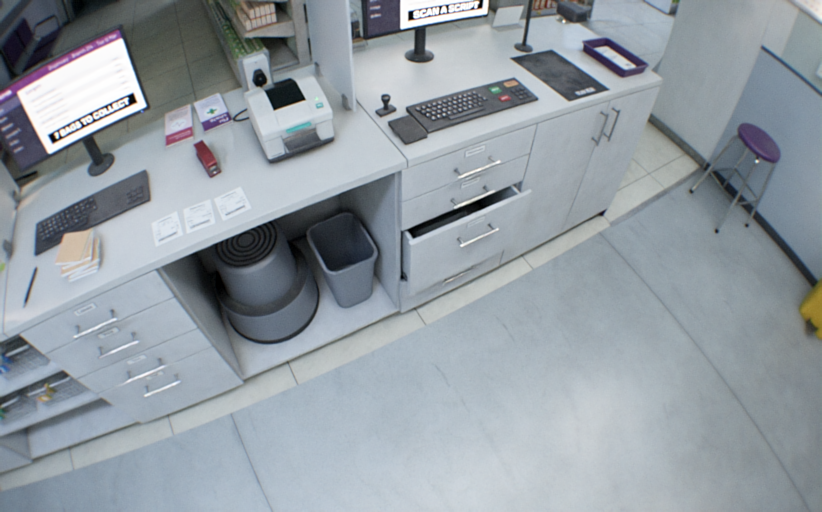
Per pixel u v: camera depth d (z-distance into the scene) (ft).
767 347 5.623
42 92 2.834
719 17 6.457
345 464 4.920
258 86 4.373
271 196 3.594
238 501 4.507
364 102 4.450
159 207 3.528
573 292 6.514
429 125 4.125
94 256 3.051
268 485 4.684
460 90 4.614
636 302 6.363
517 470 4.840
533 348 5.936
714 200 7.875
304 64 9.933
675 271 6.726
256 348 5.506
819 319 5.506
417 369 5.767
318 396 5.498
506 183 4.957
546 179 5.365
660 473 4.594
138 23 14.349
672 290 6.481
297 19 8.965
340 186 3.693
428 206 4.522
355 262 6.307
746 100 6.742
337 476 4.815
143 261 3.153
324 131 3.853
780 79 5.751
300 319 5.521
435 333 6.112
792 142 6.014
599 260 6.898
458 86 4.666
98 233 3.337
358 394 5.532
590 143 5.308
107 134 9.305
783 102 5.893
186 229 3.362
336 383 5.624
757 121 6.676
